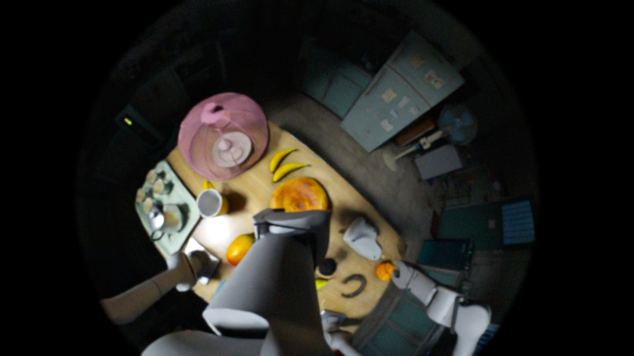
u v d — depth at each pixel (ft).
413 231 5.203
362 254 1.540
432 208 6.086
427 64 1.225
